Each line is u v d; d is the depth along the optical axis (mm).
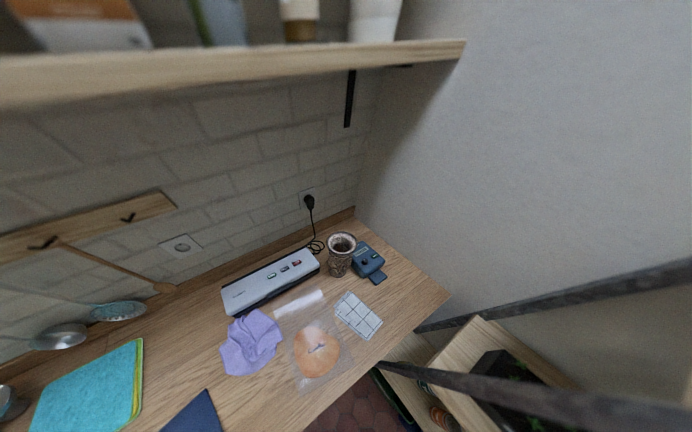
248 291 512
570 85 230
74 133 242
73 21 140
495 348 435
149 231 391
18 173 240
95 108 236
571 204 276
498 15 251
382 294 573
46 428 384
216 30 175
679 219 212
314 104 388
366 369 440
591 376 358
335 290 590
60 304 399
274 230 624
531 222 325
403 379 724
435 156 411
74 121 235
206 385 431
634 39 188
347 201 750
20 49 185
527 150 287
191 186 371
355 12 245
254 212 515
